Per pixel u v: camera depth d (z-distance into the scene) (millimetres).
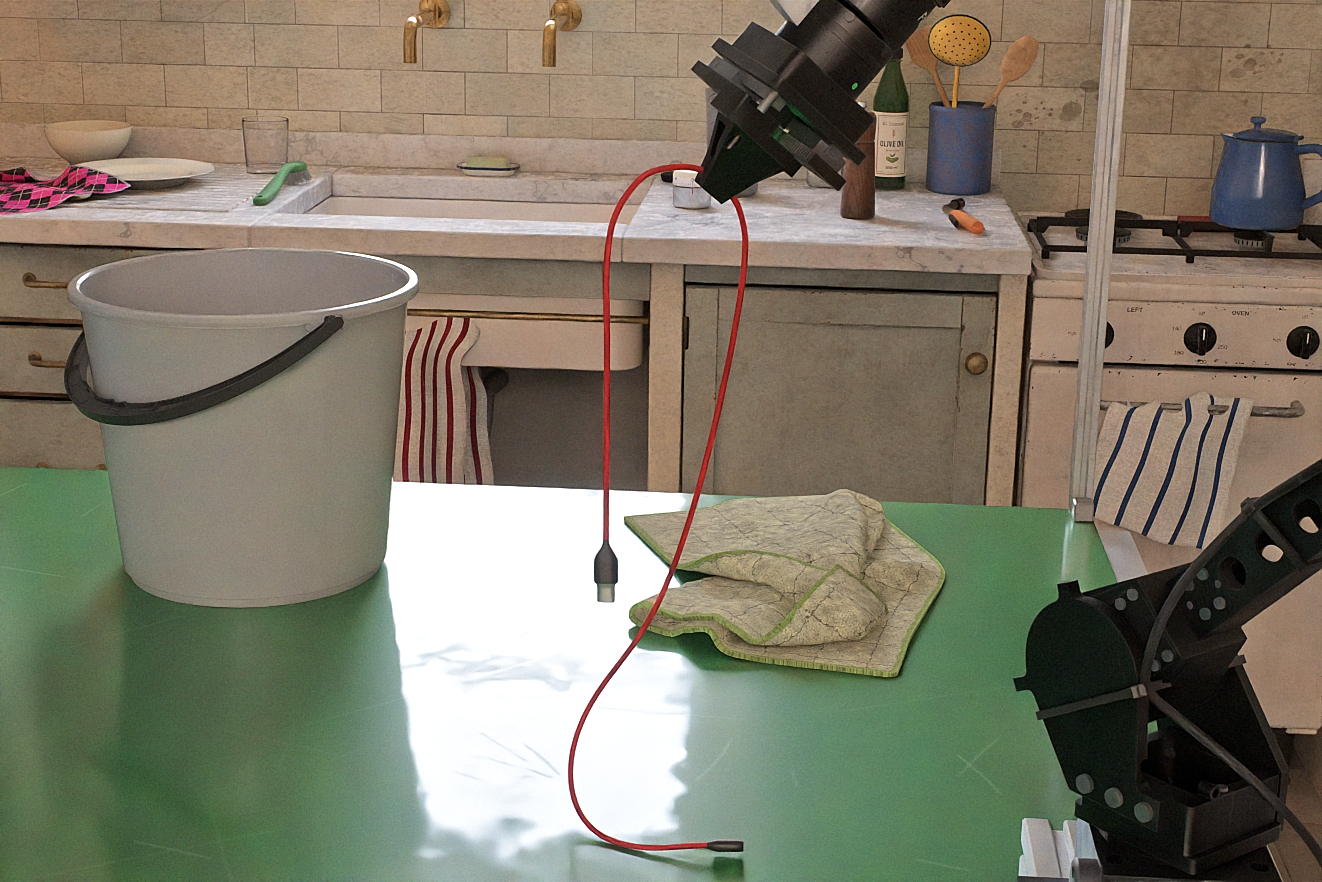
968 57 3288
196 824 1259
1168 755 1053
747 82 1099
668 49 3536
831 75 1087
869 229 3098
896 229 3102
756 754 1371
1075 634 1006
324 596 1644
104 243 3069
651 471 3145
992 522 1860
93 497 1885
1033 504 3108
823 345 3083
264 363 1526
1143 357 3033
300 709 1430
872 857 1233
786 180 3552
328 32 3572
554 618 1608
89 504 1865
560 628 1587
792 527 1795
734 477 3151
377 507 1664
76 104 3641
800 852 1237
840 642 1559
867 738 1399
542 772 1339
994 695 1475
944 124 3401
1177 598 936
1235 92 3483
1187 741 1046
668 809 1290
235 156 3627
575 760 1357
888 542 1788
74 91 3635
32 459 3222
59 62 3623
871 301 3051
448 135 3591
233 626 1579
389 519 1707
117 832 1247
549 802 1297
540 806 1291
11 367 3182
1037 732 1414
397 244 3036
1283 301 2993
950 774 1347
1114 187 1799
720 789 1319
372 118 3608
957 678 1505
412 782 1321
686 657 1535
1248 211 3143
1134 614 987
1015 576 1721
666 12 3519
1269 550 3100
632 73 3552
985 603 1657
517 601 1643
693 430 3127
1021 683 1042
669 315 3075
